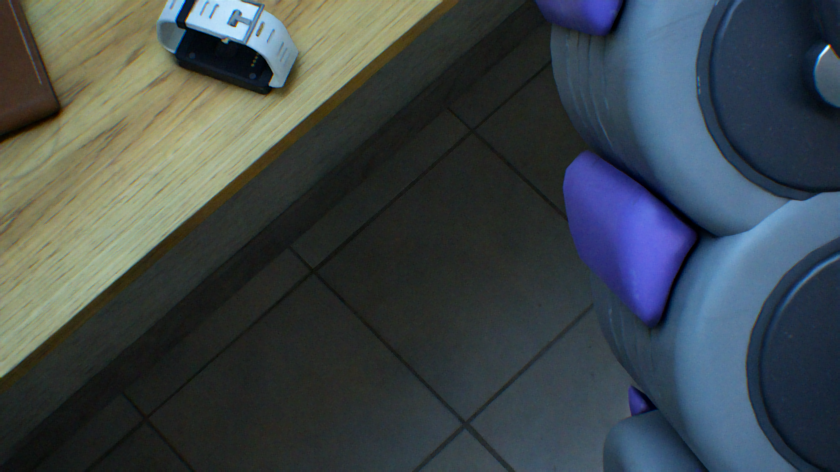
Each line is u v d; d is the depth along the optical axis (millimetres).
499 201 1789
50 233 848
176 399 1725
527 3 1793
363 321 1748
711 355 350
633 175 387
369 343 1737
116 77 880
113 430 1716
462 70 1781
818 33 336
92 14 895
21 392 1558
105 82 879
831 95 331
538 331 1733
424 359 1728
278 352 1739
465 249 1771
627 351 414
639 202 359
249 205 1638
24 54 868
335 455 1694
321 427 1706
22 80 862
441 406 1708
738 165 343
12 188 859
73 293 835
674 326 357
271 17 830
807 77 334
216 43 871
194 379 1732
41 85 861
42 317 831
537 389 1709
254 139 862
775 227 346
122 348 1665
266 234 1709
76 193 856
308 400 1718
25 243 847
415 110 1763
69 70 883
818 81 330
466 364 1723
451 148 1817
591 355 1720
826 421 352
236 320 1754
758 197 346
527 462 1681
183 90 875
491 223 1780
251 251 1708
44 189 858
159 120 869
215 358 1741
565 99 429
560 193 1789
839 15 326
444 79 1764
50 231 849
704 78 338
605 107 372
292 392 1722
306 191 1725
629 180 374
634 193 364
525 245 1769
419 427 1701
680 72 338
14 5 880
